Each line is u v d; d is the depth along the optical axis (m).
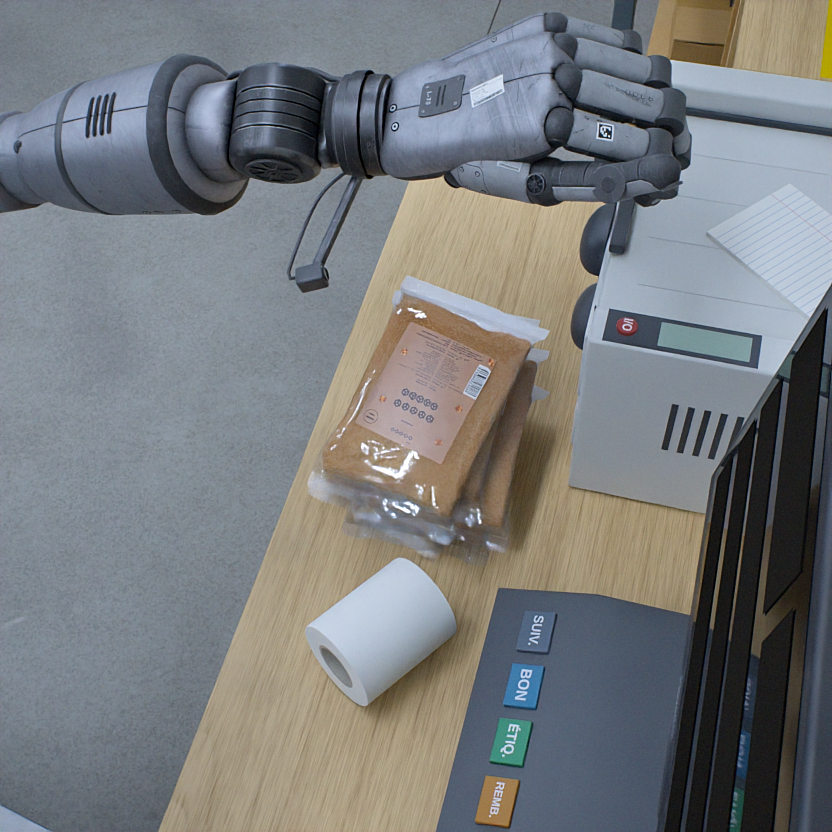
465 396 1.091
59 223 2.712
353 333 1.329
